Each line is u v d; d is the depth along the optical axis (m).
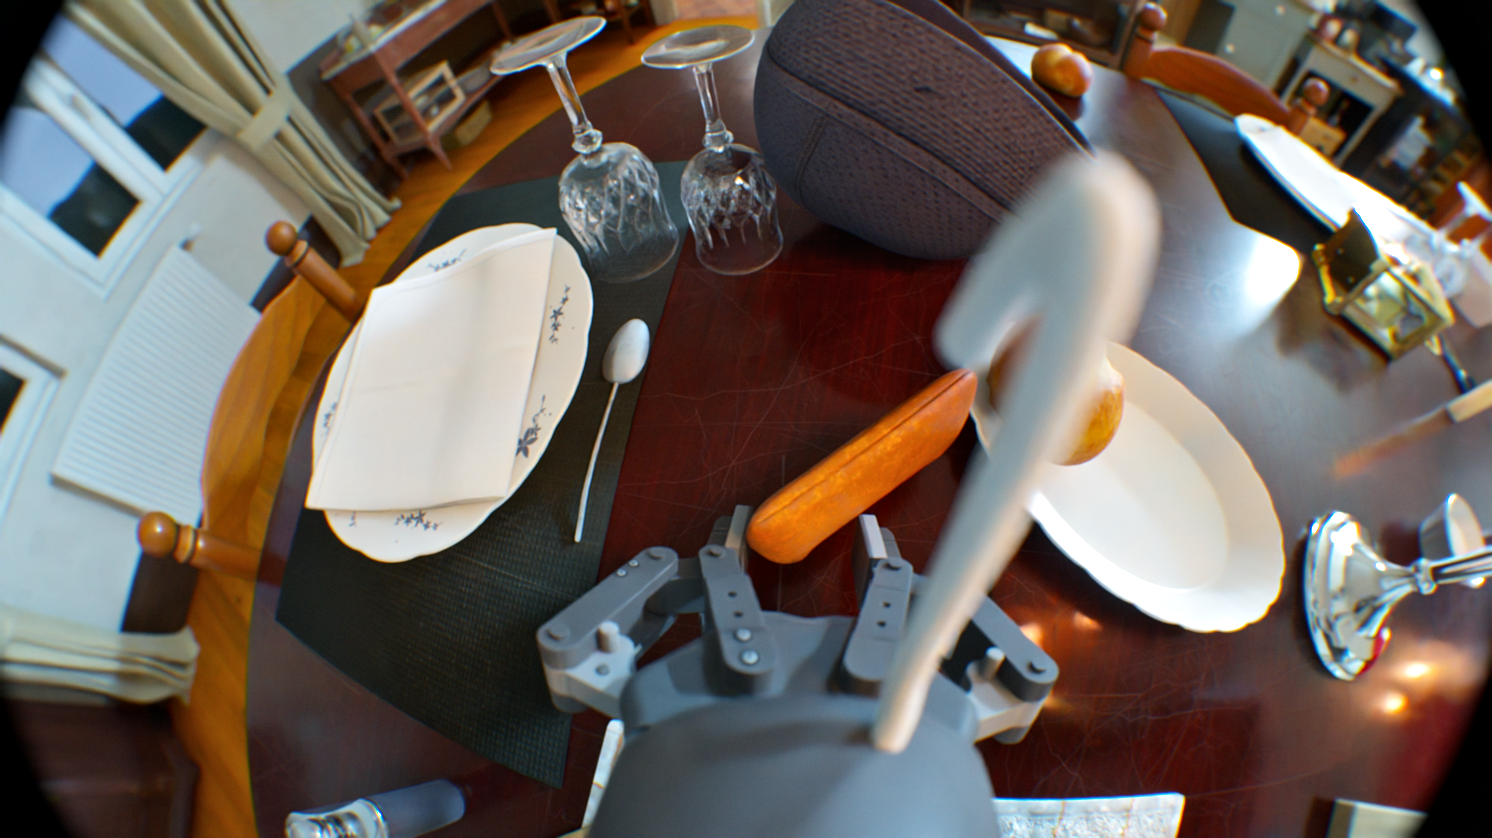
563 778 0.189
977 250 0.246
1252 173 0.306
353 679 0.218
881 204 0.223
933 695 0.092
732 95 0.422
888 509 0.231
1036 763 0.161
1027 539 0.212
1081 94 0.372
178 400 1.010
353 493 0.252
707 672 0.101
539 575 0.238
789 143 0.211
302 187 1.350
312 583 0.252
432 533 0.233
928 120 0.167
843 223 0.252
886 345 0.270
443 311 0.316
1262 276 0.250
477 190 0.421
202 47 0.689
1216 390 0.221
